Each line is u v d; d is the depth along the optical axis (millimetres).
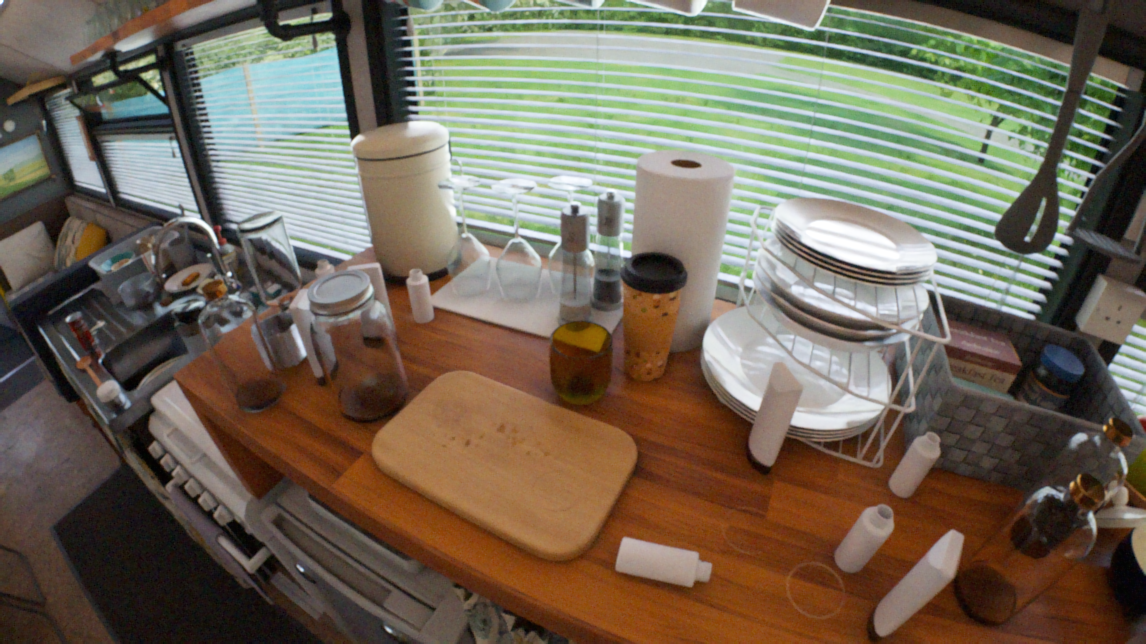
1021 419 434
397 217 782
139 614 1255
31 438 1831
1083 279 521
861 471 525
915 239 524
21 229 2118
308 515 804
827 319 503
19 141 1990
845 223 575
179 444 935
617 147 790
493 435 549
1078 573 372
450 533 465
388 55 858
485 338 733
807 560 437
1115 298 481
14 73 1657
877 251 512
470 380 625
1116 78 390
